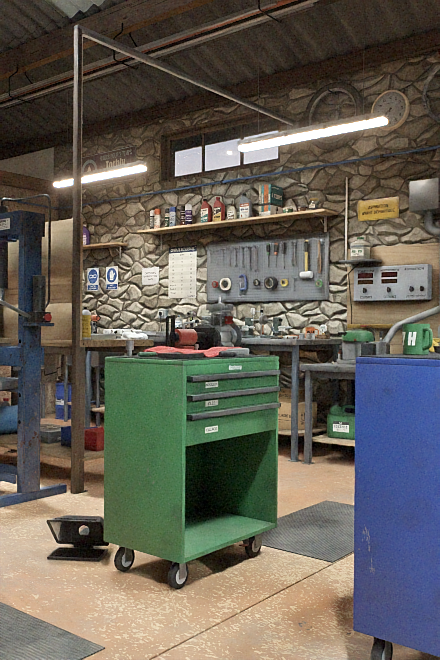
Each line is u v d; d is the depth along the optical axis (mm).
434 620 1808
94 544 3008
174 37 5053
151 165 6954
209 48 5847
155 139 6920
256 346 5316
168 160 6918
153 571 2763
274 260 5995
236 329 3756
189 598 2489
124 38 6006
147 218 6989
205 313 6508
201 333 3567
